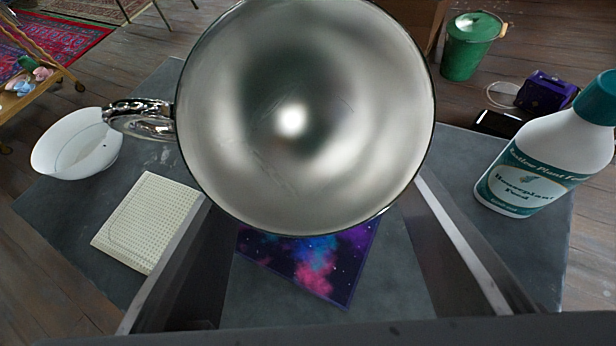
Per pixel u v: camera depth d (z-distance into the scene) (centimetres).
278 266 36.6
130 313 5.7
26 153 189.2
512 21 165.5
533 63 145.3
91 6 310.5
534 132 24.7
